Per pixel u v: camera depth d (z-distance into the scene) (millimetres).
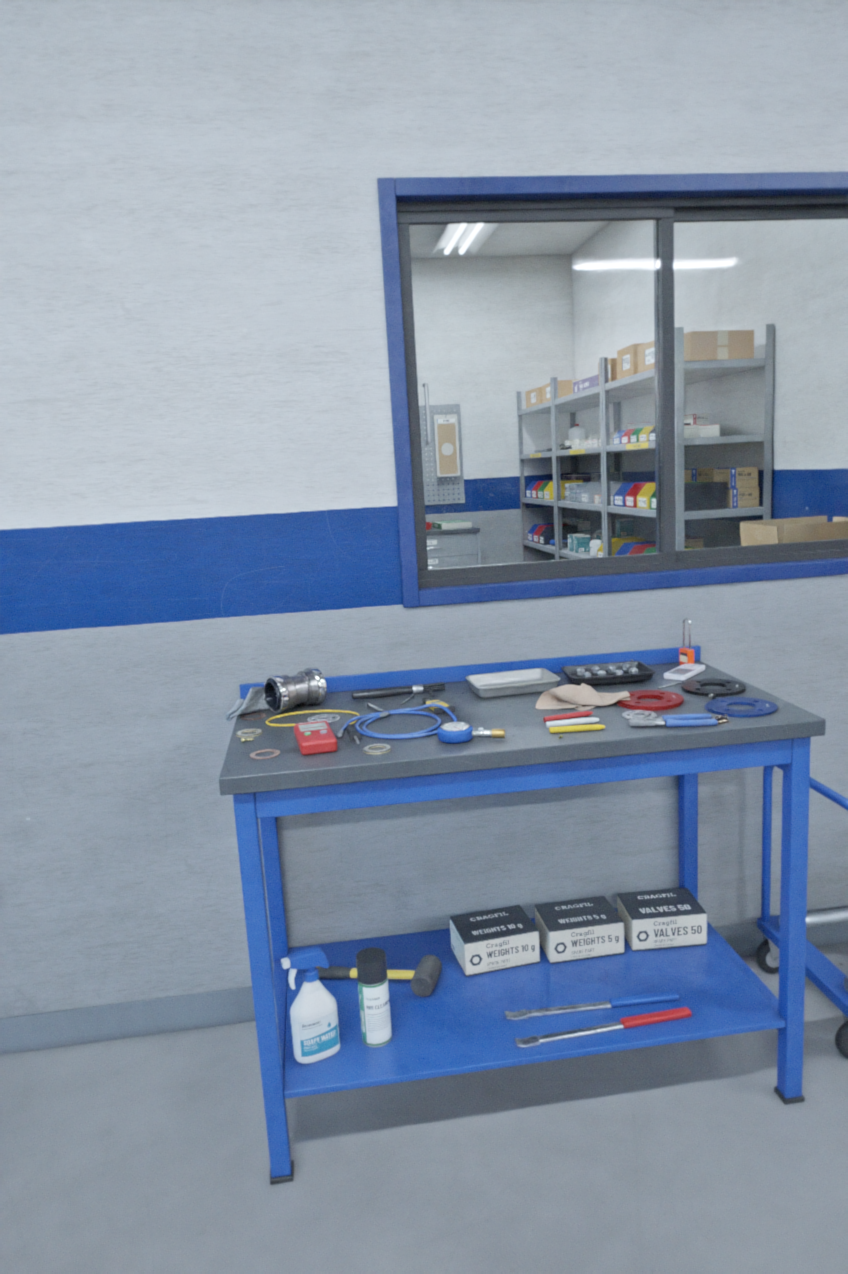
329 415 2143
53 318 2021
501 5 2037
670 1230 1670
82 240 2002
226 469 2132
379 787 1718
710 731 1771
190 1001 2351
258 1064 2209
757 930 2554
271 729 1949
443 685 2193
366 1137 1946
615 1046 1895
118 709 2196
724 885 2520
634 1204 1732
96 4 1925
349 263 2089
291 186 2042
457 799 2362
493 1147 1897
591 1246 1645
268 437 2133
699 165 2161
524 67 2067
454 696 2144
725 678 2171
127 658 2178
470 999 2087
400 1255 1649
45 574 2116
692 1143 1878
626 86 2106
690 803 2413
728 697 1979
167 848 2275
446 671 2282
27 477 2073
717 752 1805
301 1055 1885
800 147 2188
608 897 2475
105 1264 1665
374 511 2199
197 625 2187
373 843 2351
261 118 2009
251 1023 2377
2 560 2097
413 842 2366
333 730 1915
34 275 2001
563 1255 1630
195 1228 1734
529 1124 1958
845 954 2545
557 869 2438
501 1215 1724
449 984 2152
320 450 2155
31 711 2168
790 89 2160
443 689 2197
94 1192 1836
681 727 1799
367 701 2143
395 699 2147
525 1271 1602
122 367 2060
